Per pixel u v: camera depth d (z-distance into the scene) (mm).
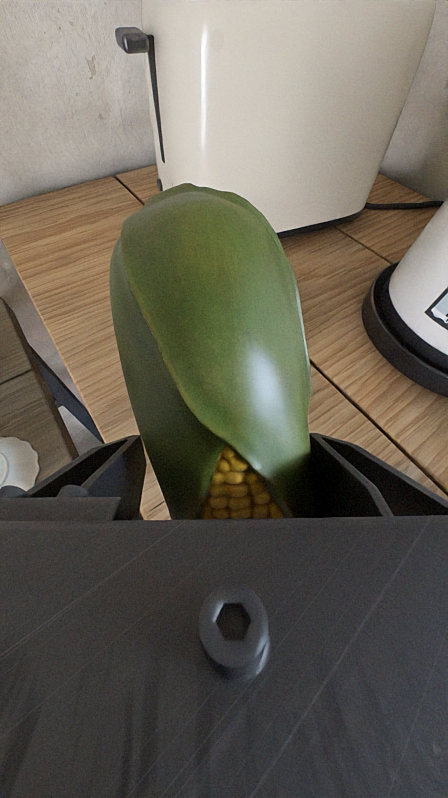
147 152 455
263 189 287
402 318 244
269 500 74
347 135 276
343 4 202
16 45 309
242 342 64
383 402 239
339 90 242
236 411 64
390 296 258
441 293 208
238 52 201
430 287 215
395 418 231
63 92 353
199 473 69
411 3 217
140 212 72
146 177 434
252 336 65
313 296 304
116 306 73
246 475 70
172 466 73
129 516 83
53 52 324
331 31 210
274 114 238
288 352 73
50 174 408
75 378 243
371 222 384
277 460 71
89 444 992
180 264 62
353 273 326
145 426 77
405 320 241
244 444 66
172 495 77
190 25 192
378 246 356
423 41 243
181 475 72
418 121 400
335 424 227
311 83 230
